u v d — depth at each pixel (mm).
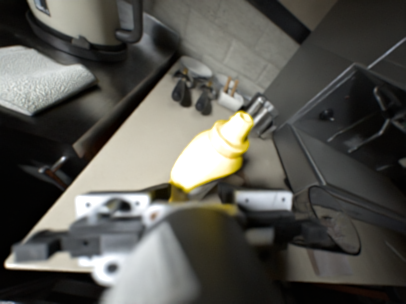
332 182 309
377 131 424
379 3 285
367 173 503
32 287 407
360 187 375
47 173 225
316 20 477
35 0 230
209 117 425
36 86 187
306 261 274
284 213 87
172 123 332
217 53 576
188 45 563
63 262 138
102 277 55
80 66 236
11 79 178
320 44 401
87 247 69
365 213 360
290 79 478
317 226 82
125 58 354
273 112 448
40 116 185
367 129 421
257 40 533
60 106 206
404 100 308
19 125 168
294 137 377
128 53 383
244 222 66
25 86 179
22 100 173
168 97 388
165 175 244
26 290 386
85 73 238
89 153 255
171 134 309
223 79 606
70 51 275
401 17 242
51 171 231
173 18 500
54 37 256
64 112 203
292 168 349
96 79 254
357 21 317
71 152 196
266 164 417
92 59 296
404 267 433
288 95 459
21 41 242
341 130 432
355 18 324
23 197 527
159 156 261
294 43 532
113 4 278
